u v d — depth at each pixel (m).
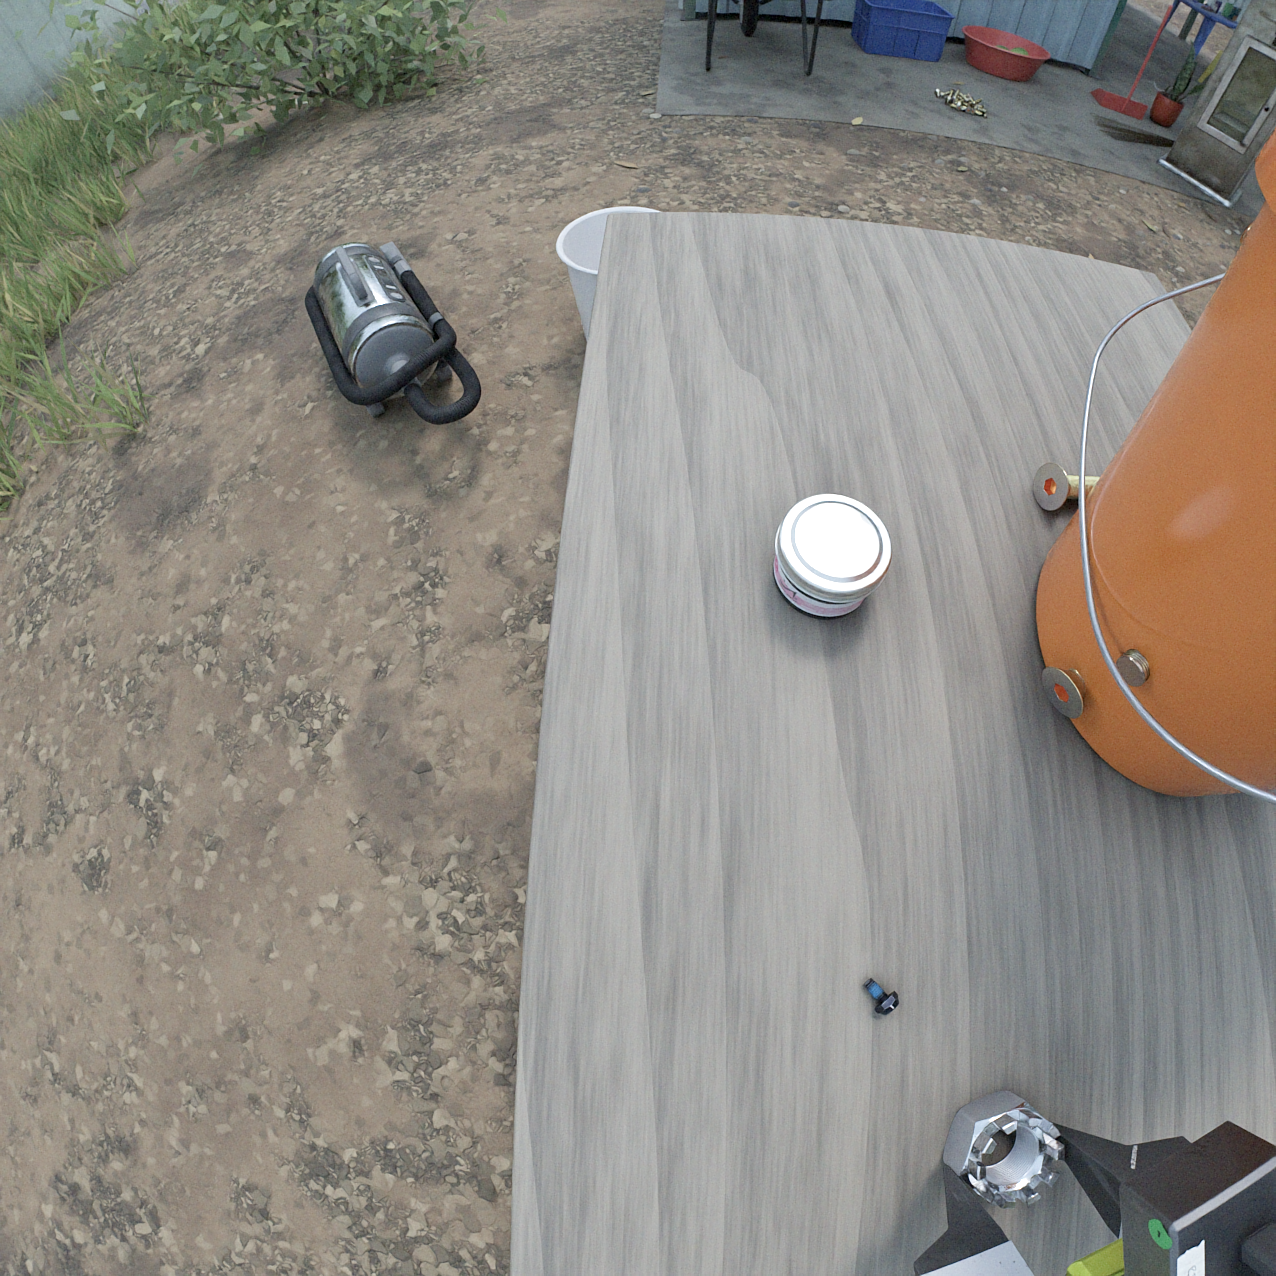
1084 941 0.249
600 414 0.388
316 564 1.175
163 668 1.095
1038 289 0.442
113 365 1.542
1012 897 0.262
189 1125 0.737
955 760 0.291
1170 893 0.253
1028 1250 0.187
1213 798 0.270
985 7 2.214
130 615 1.151
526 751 1.010
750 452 0.372
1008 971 0.247
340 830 0.961
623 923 0.268
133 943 0.868
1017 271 0.452
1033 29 2.268
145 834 0.954
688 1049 0.244
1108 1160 0.164
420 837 0.955
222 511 1.249
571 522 0.356
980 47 2.162
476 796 0.981
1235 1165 0.087
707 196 1.661
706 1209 0.211
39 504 1.320
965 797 0.284
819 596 0.297
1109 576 0.234
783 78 2.111
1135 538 0.212
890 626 0.322
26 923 0.869
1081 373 0.400
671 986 0.256
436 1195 0.714
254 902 0.908
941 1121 0.221
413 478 1.249
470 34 2.637
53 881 0.909
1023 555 0.337
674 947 0.263
